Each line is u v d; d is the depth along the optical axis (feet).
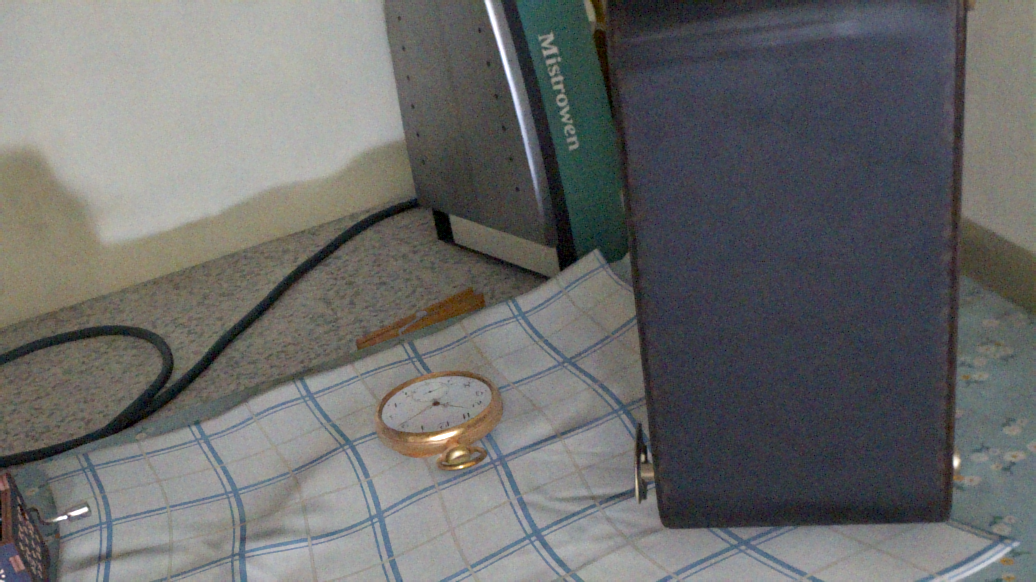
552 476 1.598
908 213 1.132
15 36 2.572
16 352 2.690
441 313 2.321
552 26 2.160
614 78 1.135
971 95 1.826
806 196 1.147
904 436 1.250
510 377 1.809
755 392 1.265
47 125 2.670
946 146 1.093
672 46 1.107
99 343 2.662
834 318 1.202
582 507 1.533
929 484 1.271
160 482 1.815
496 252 2.486
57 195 2.745
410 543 1.559
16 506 1.625
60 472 1.904
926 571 1.305
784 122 1.116
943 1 1.035
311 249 2.778
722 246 1.192
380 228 2.777
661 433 1.318
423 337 1.958
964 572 1.292
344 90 2.751
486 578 1.472
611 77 1.137
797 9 1.069
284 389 1.922
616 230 2.358
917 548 1.337
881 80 1.077
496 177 2.293
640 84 1.130
